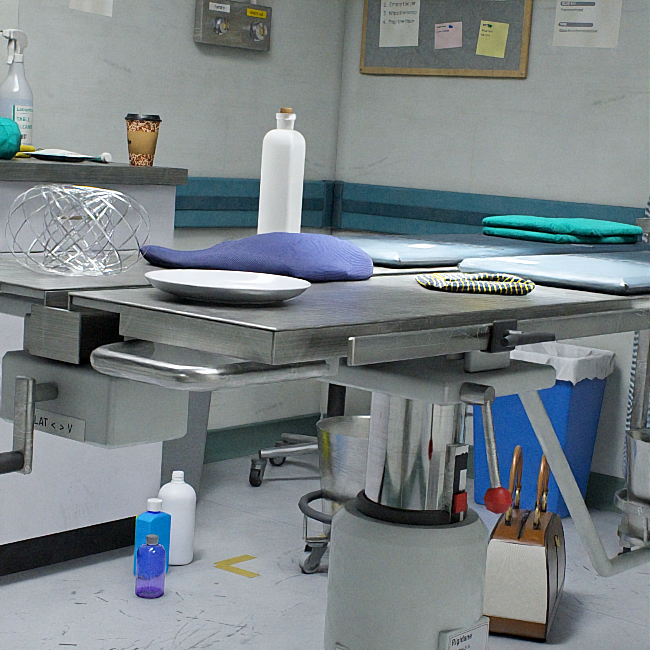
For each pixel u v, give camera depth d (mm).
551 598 3067
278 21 4481
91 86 3941
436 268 1978
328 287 1628
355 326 1336
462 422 1906
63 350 1424
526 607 3026
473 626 1911
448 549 1860
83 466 3276
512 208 4342
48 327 1436
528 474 4066
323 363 1364
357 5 4693
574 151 4225
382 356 1315
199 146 4287
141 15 4046
